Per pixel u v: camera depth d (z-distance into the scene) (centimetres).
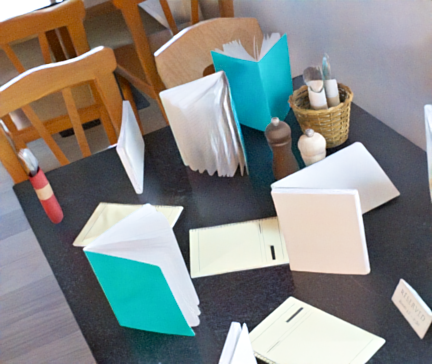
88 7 445.2
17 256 281.3
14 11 279.6
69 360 235.0
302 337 129.8
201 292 144.0
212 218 161.1
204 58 217.4
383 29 214.1
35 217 173.5
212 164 173.2
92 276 153.5
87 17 447.2
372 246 145.1
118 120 218.4
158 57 212.2
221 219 160.3
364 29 223.9
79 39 251.7
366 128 176.9
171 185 173.5
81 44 253.3
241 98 181.8
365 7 217.4
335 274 141.1
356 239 133.8
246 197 164.7
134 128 180.3
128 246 128.1
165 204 168.2
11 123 263.8
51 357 237.5
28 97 205.0
